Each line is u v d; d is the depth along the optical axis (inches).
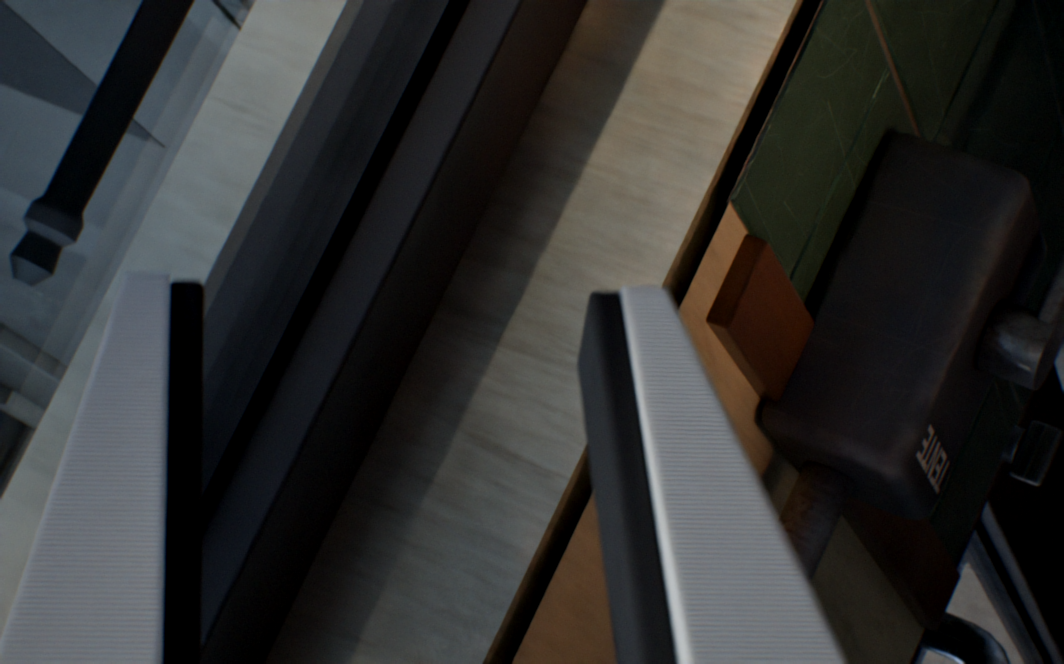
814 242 39.54
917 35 40.36
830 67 37.17
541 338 35.61
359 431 35.29
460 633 34.69
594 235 35.85
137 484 5.77
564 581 35.05
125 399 5.98
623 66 36.48
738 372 38.54
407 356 35.79
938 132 43.47
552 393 35.33
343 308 34.34
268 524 33.85
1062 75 49.78
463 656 34.58
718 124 35.84
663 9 36.57
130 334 6.15
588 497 35.82
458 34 35.07
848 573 48.98
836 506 40.54
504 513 35.02
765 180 36.42
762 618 5.66
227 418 34.02
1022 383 40.46
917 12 39.93
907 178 40.12
